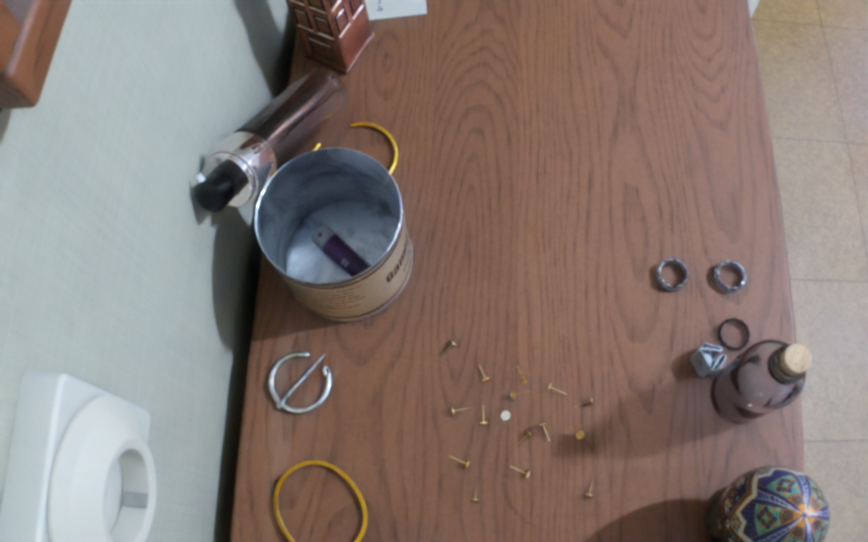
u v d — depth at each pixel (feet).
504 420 1.520
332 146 1.750
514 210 1.675
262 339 1.598
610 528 1.437
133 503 0.972
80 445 0.841
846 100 4.736
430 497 1.474
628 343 1.563
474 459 1.496
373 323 1.601
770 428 1.487
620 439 1.496
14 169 0.809
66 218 0.934
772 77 4.812
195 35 1.340
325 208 1.686
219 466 1.552
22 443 0.806
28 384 0.830
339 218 1.676
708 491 1.451
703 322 1.571
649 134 1.728
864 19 4.968
